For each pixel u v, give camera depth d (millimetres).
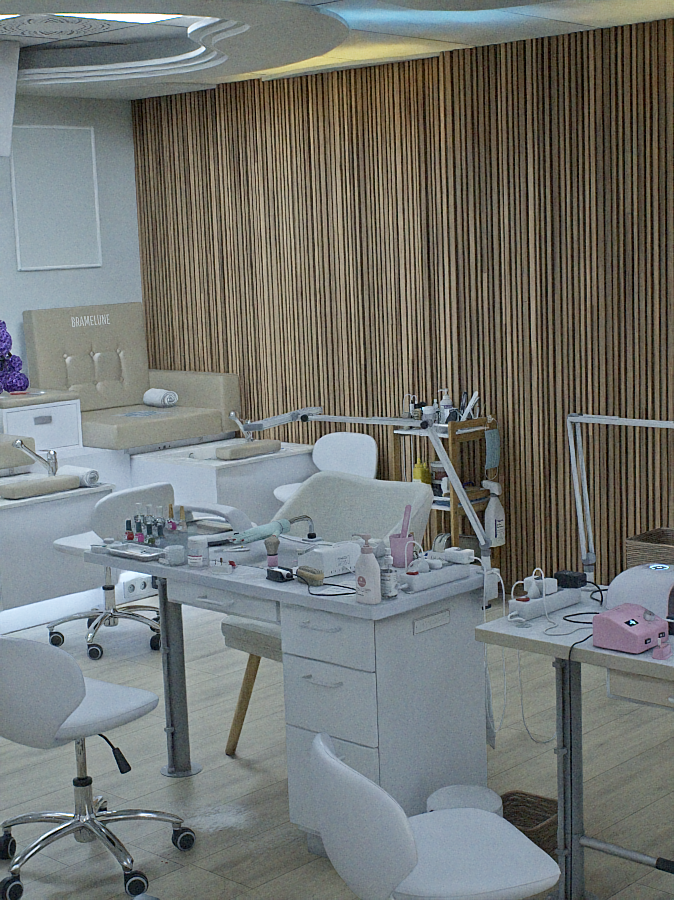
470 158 6731
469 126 6711
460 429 6715
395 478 6856
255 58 6597
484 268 6766
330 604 3809
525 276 6609
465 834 3074
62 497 6470
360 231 7267
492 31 6168
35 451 7074
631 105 6141
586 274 6416
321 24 5608
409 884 2869
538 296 6578
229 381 7930
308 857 4075
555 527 6684
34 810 4491
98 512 5961
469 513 4017
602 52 6200
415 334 7102
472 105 6698
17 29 6629
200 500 7218
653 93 6052
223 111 7807
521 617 3531
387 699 3833
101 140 8192
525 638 3386
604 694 5385
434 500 6766
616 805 4355
